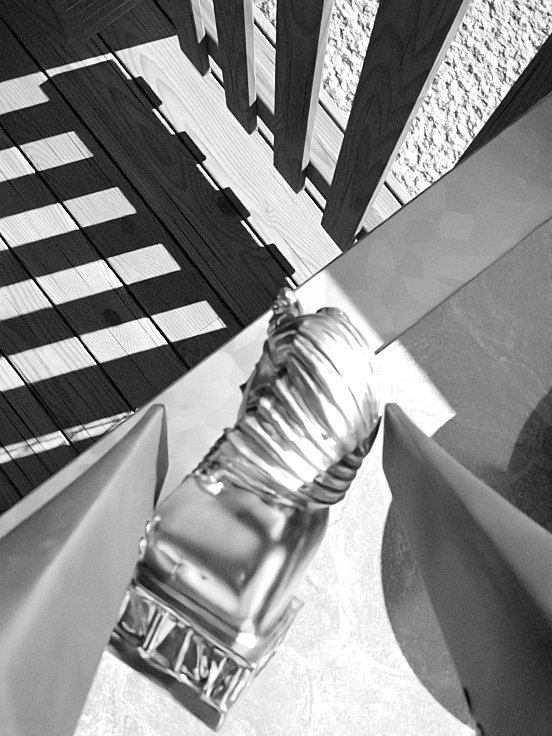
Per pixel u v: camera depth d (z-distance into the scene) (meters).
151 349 1.124
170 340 1.126
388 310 0.312
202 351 1.125
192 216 1.142
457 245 0.315
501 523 0.092
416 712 0.295
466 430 0.305
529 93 0.429
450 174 0.317
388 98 0.597
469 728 0.295
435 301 0.313
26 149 1.148
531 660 0.068
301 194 1.148
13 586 0.076
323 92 1.162
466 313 0.309
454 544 0.097
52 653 0.077
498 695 0.078
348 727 0.294
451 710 0.295
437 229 0.315
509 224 0.316
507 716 0.075
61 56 1.161
